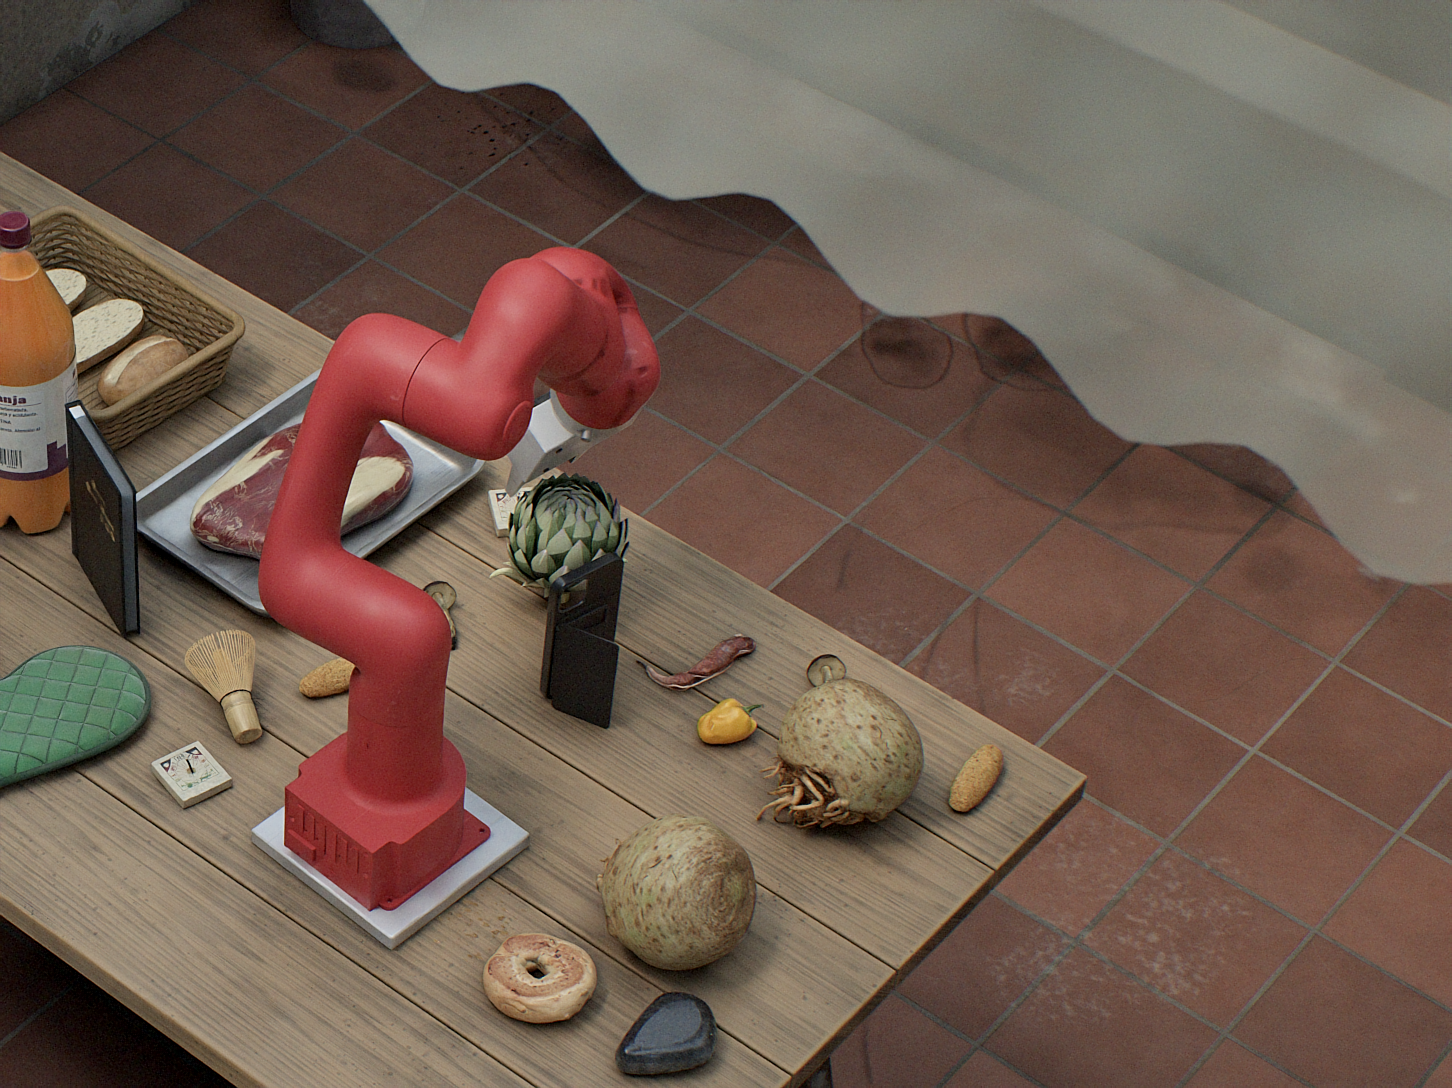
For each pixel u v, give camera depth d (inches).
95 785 119.68
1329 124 37.30
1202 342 178.98
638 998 111.88
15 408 124.08
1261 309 180.74
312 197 190.55
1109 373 177.47
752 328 181.11
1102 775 157.36
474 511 128.80
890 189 189.21
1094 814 155.67
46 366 123.05
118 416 130.21
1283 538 168.11
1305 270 38.32
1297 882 152.17
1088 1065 145.45
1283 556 167.20
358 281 185.14
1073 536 168.82
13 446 125.41
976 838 116.15
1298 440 173.22
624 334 113.60
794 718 115.29
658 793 118.28
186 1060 147.95
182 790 118.70
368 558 127.22
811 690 115.82
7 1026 149.69
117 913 115.46
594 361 109.52
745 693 121.50
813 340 180.23
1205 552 167.63
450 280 184.90
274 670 123.29
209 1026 111.85
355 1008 112.12
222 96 197.64
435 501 127.55
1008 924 151.26
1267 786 156.39
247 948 114.13
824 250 185.57
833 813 114.84
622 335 111.12
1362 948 149.26
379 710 110.44
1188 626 164.02
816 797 115.06
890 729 113.85
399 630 108.39
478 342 106.00
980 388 177.00
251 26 202.53
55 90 198.70
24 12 193.05
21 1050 148.71
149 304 136.78
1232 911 151.16
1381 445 172.71
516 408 105.99
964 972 149.44
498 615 124.81
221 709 122.02
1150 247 184.10
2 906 116.67
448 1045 110.86
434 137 194.08
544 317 105.68
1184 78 38.13
